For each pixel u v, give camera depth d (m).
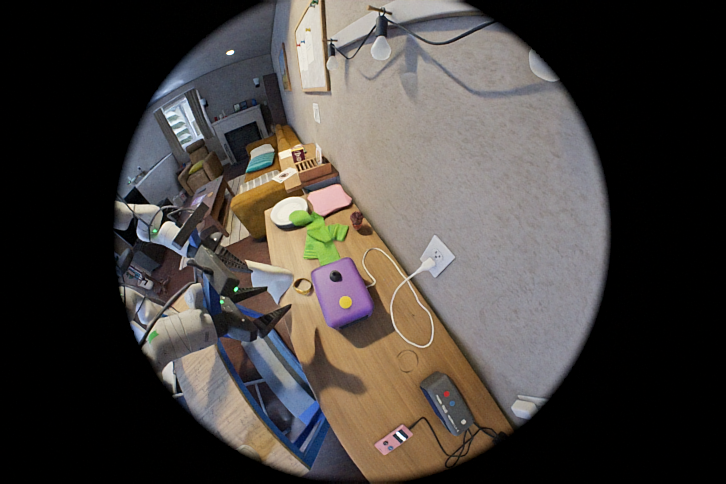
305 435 0.436
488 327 0.249
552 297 0.118
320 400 0.275
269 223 0.661
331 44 0.266
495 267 0.211
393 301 0.457
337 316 0.328
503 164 0.148
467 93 0.140
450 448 0.157
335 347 0.372
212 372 0.287
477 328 0.283
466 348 0.337
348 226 0.636
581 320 0.071
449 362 0.328
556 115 0.063
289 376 0.690
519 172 0.132
